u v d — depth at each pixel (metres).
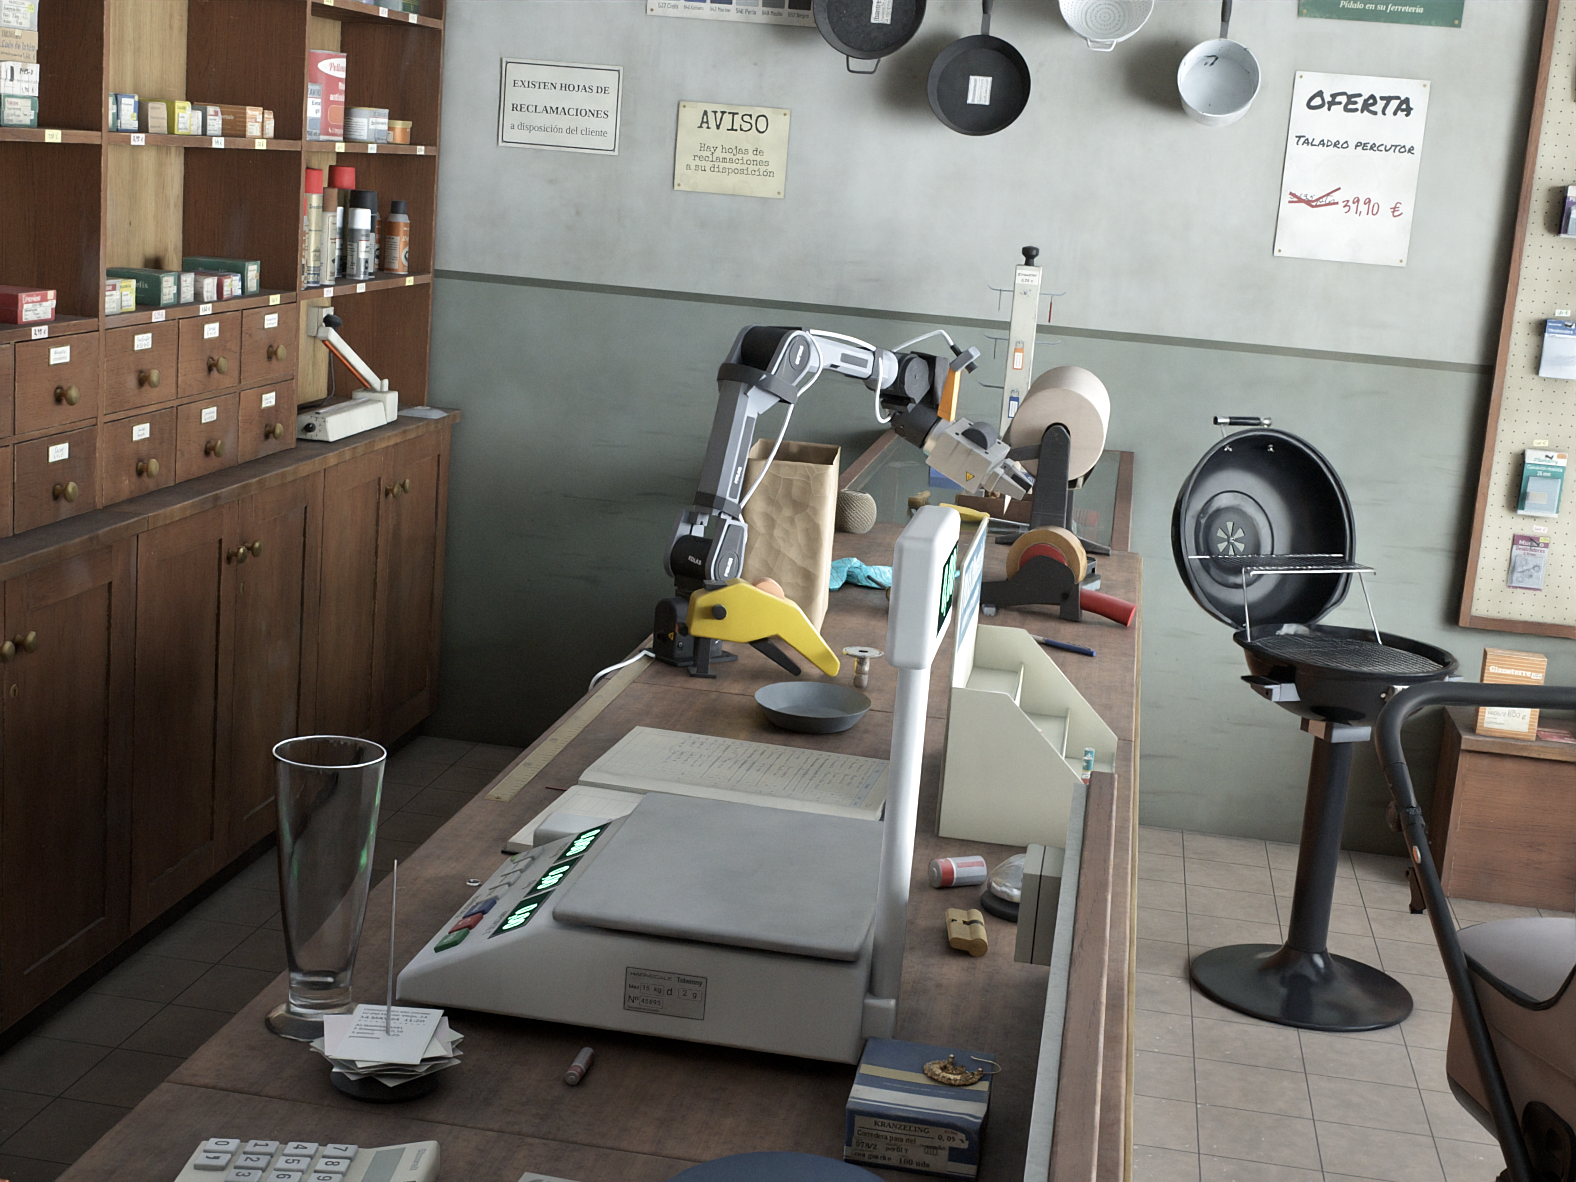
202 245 4.522
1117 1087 1.557
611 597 5.451
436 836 1.983
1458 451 5.050
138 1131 1.372
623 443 5.373
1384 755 2.757
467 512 5.472
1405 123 4.934
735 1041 1.531
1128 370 5.140
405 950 1.705
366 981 1.638
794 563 2.872
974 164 5.110
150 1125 1.381
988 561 3.585
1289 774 5.253
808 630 2.662
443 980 1.559
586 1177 1.359
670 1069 1.527
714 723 2.446
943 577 1.448
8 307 3.450
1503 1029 2.500
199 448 4.111
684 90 5.190
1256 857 5.152
